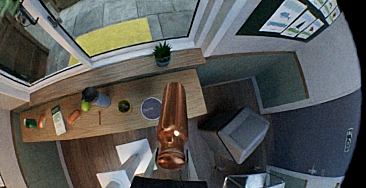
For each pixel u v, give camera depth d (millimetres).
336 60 320
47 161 1045
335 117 394
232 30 522
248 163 1557
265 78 1484
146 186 141
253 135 817
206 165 1539
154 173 1490
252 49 765
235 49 736
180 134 287
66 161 1417
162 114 341
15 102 539
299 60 851
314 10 226
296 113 1004
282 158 1209
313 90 722
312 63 676
